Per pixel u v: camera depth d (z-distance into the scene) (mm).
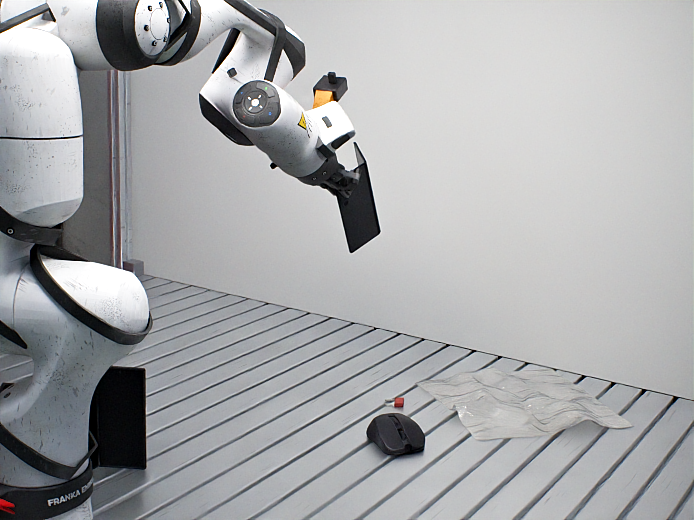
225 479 1452
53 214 1058
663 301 1824
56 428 1103
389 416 1607
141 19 1063
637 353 1869
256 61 1447
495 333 2021
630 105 1792
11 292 1065
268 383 1829
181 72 2340
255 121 1379
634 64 1775
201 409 1702
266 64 1448
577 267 1901
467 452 1574
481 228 1995
